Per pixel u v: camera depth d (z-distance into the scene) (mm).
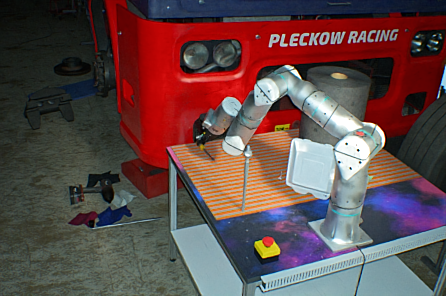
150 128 2759
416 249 2912
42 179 3407
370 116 3211
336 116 1703
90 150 3831
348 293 2240
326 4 2750
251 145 2467
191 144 2443
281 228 1854
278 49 2700
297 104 1778
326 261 1697
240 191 2074
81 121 4306
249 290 1640
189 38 2504
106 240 2847
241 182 2140
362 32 2866
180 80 2590
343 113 1707
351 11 2839
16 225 2918
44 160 3649
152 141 2790
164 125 2714
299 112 2978
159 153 2803
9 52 6053
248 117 1916
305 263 1678
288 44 2708
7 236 2818
